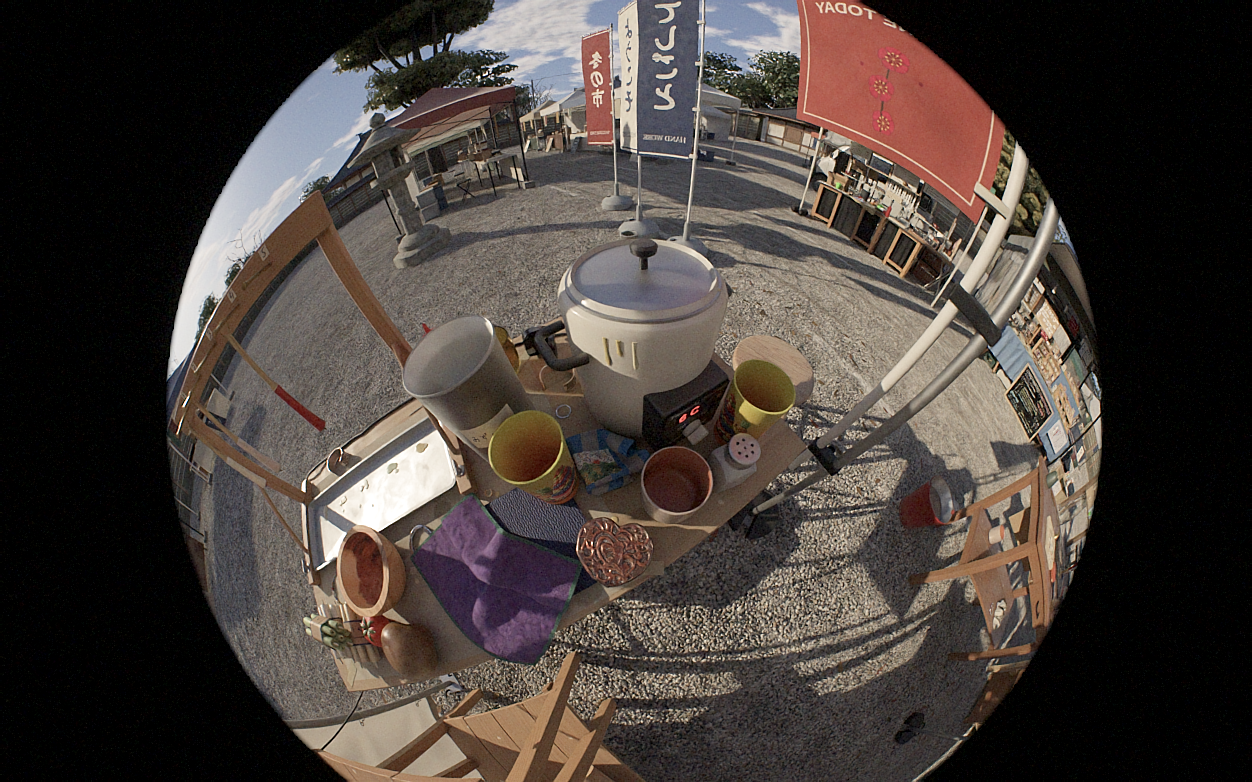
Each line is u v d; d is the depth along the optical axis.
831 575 0.842
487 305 1.714
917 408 0.289
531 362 0.485
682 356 0.254
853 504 0.977
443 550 0.300
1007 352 1.200
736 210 2.806
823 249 2.364
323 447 1.108
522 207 2.988
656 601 0.834
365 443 0.392
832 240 2.612
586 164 4.808
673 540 0.328
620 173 3.962
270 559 0.571
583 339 0.252
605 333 0.230
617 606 0.837
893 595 0.720
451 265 2.150
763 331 1.540
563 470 0.273
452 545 0.306
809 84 0.159
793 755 0.379
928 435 1.144
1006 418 1.178
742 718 0.551
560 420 0.421
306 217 0.091
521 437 0.303
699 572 0.885
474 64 7.215
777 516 0.936
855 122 0.156
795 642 0.703
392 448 0.385
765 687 0.616
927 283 2.374
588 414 0.426
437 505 0.342
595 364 0.275
